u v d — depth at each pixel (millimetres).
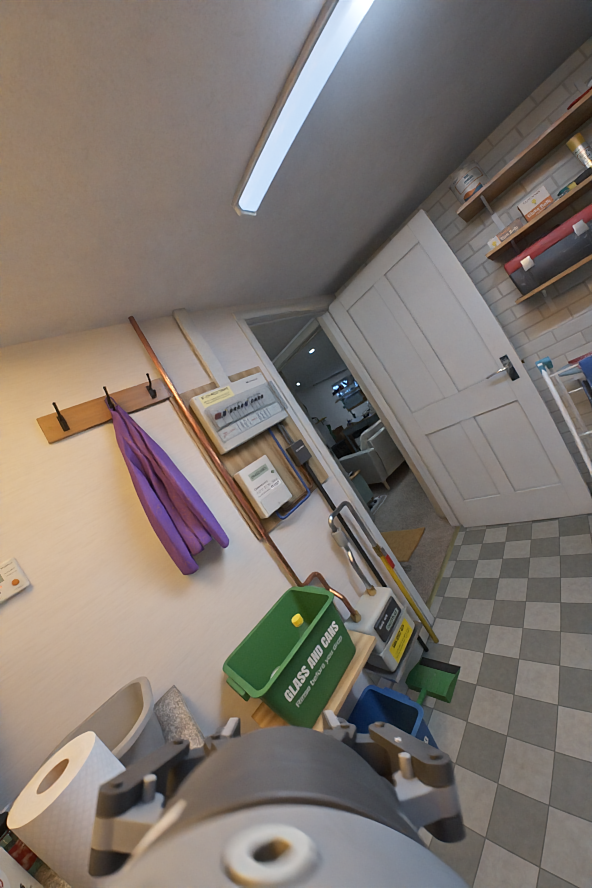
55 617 626
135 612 736
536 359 1444
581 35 781
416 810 75
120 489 833
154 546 832
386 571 1369
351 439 6912
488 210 1294
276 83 554
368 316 1805
